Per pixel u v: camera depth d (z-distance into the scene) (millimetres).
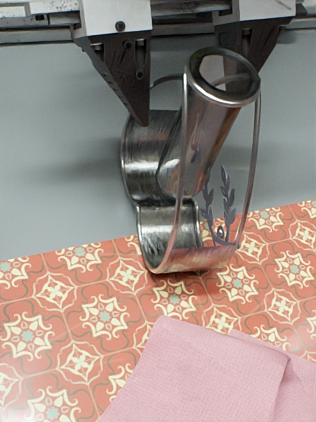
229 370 381
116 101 530
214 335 397
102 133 507
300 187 535
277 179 532
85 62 545
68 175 475
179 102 550
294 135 568
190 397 379
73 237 446
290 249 494
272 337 446
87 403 384
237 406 367
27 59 528
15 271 419
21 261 424
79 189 470
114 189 479
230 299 453
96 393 389
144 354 400
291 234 502
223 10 406
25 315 404
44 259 430
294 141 564
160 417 375
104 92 532
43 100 508
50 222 448
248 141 548
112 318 420
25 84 512
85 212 461
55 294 418
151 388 389
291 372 417
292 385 421
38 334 399
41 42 544
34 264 425
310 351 448
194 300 444
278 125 569
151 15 381
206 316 440
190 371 386
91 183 476
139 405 383
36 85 515
